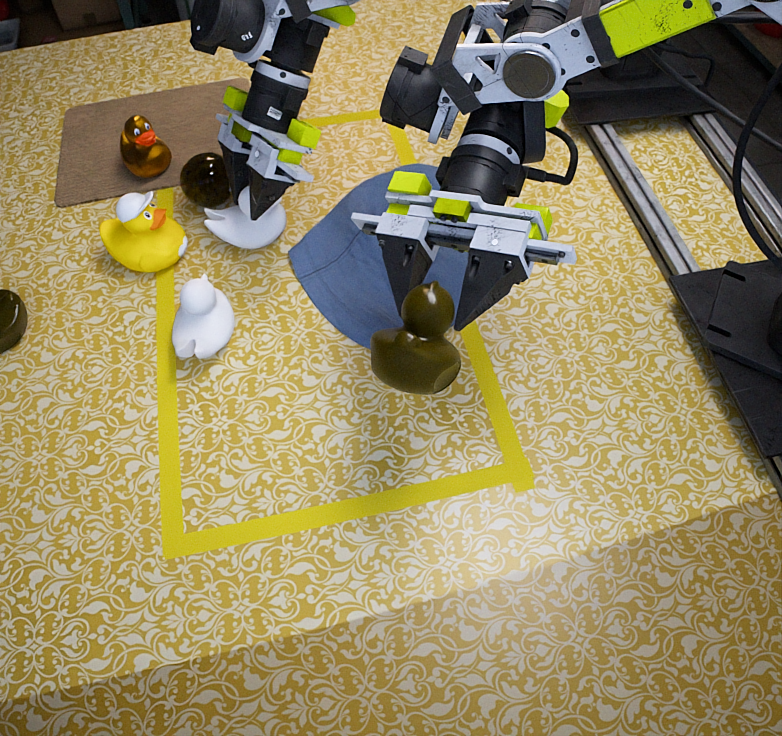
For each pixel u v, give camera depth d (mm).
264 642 566
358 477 652
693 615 581
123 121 937
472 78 600
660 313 766
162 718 529
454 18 571
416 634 572
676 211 858
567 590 594
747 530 624
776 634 570
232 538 616
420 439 675
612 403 700
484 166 570
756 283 733
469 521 629
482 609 585
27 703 530
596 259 808
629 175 849
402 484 649
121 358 722
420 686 549
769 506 638
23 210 845
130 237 758
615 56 482
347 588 593
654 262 808
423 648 566
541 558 610
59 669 546
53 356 722
